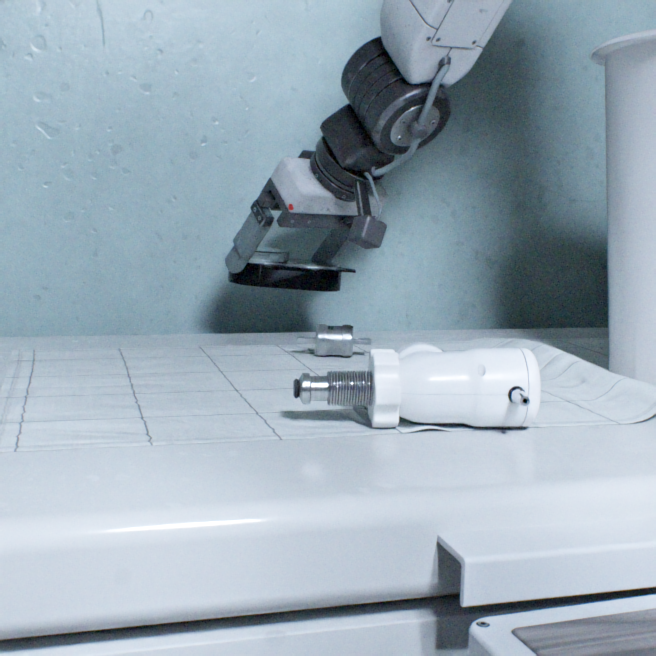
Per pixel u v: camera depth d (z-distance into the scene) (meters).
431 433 0.594
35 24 0.997
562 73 1.172
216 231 1.082
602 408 0.674
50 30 1.002
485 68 1.143
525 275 1.198
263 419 0.616
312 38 1.080
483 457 0.542
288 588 0.455
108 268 1.055
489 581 0.446
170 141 1.053
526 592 0.452
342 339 0.842
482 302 1.187
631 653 0.345
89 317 1.057
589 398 0.706
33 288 1.036
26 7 0.993
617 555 0.464
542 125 1.175
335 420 0.618
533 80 1.163
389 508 0.467
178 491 0.467
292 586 0.455
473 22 0.762
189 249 1.077
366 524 0.462
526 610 0.498
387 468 0.516
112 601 0.432
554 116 1.177
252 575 0.449
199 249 1.080
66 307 1.049
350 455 0.539
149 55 1.034
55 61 1.008
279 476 0.496
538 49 1.158
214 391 0.698
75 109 1.021
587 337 1.027
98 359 0.815
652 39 0.678
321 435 0.579
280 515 0.452
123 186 1.046
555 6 1.156
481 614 0.491
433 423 0.614
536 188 1.185
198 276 1.084
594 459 0.544
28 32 0.997
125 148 1.041
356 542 0.461
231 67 1.060
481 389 0.584
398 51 0.785
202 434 0.574
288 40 1.073
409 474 0.506
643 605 0.390
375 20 1.097
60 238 1.036
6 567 0.416
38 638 0.450
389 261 1.145
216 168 1.072
